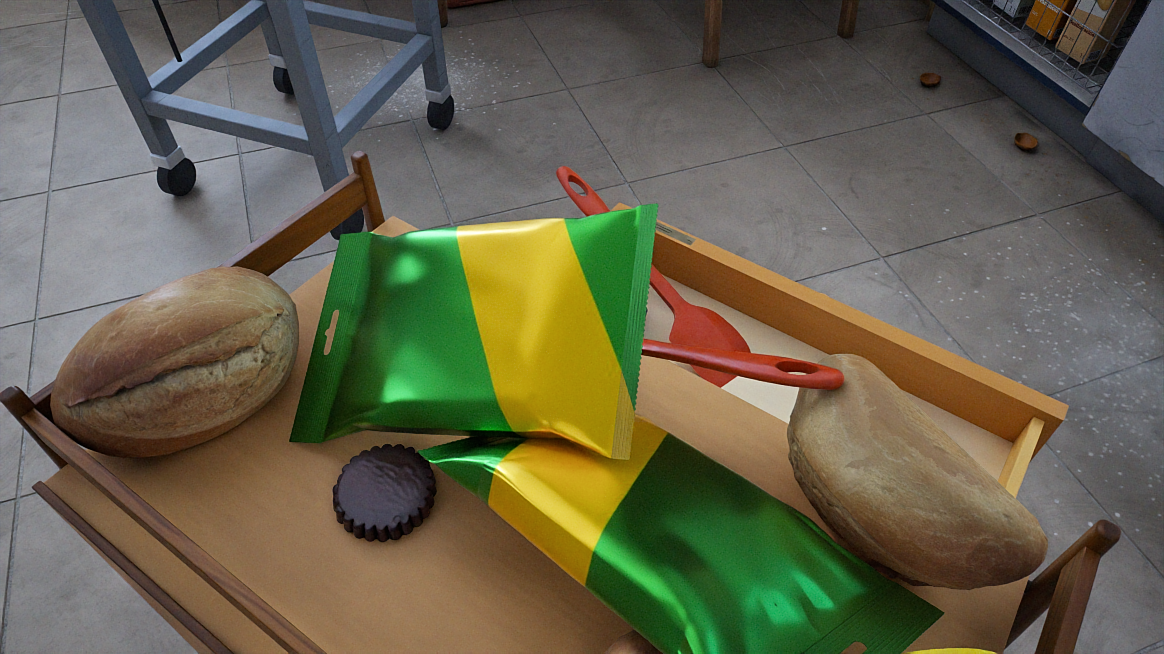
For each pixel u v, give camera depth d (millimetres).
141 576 450
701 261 652
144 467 500
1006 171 1524
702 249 650
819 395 437
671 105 1658
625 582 344
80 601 958
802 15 1914
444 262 481
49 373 1183
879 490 400
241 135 1270
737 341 632
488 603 445
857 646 431
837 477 414
